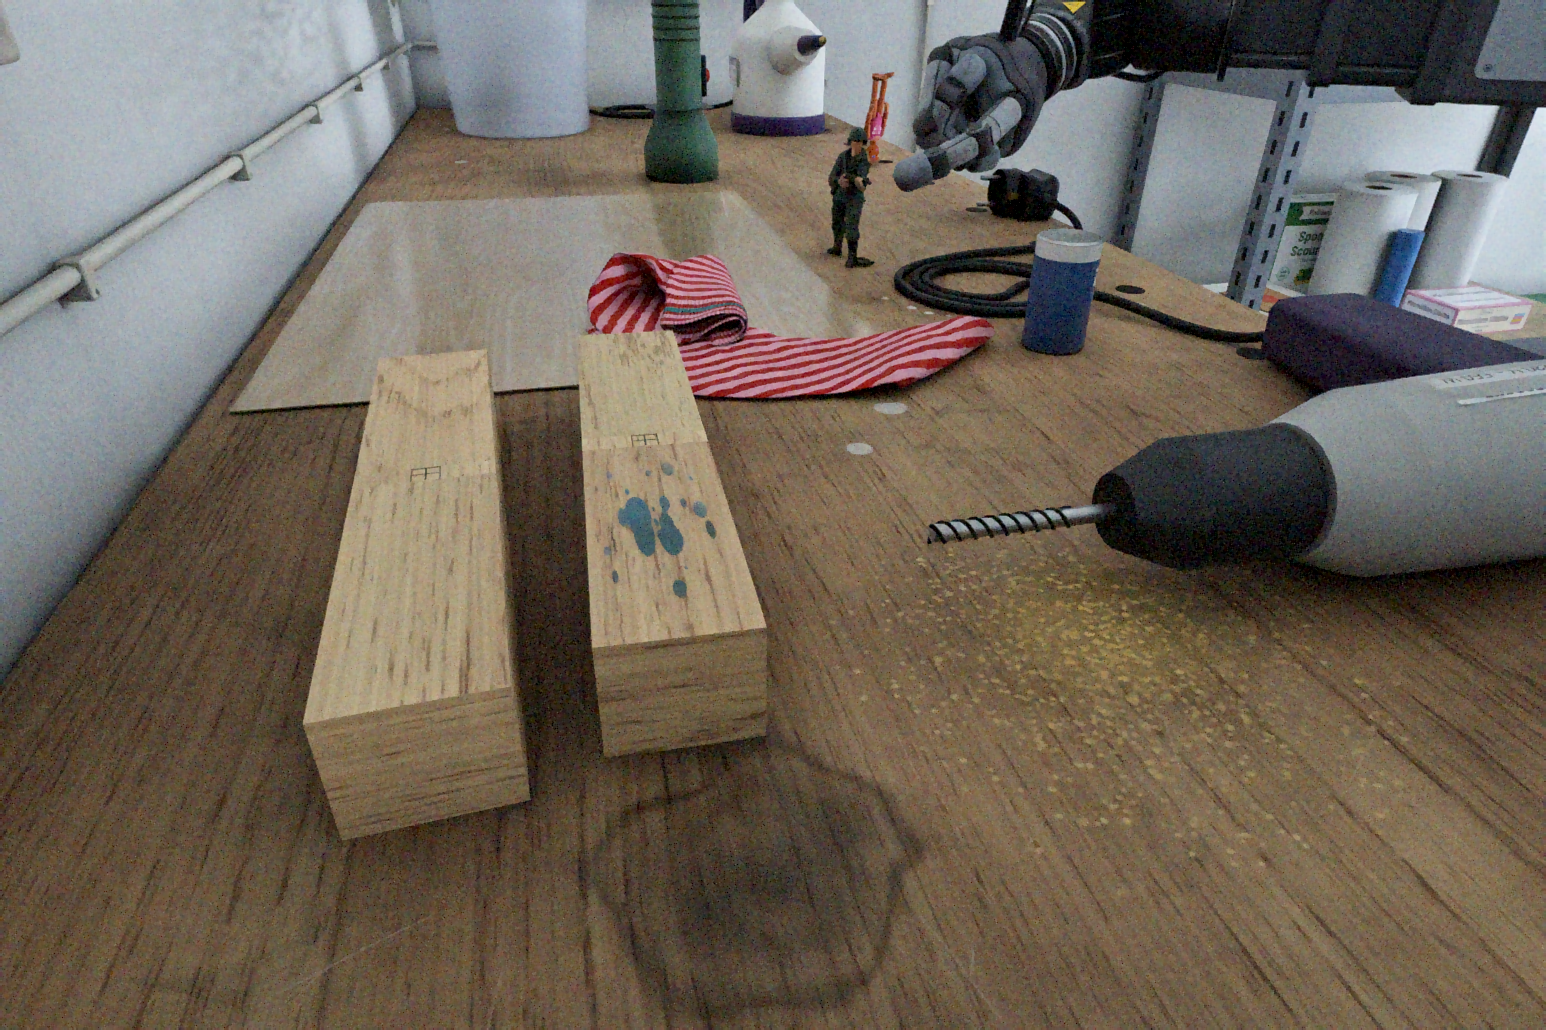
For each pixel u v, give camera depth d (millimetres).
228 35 532
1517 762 238
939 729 245
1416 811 223
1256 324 539
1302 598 299
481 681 205
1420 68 628
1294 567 315
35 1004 178
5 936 190
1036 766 234
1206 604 296
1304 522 274
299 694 253
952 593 298
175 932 191
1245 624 287
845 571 309
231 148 514
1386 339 394
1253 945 192
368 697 200
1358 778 232
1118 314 552
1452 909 200
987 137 611
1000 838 214
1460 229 1684
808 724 245
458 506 272
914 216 771
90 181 351
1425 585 307
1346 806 224
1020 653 273
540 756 234
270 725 243
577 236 688
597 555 250
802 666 266
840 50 1436
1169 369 475
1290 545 279
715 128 1194
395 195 810
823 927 193
